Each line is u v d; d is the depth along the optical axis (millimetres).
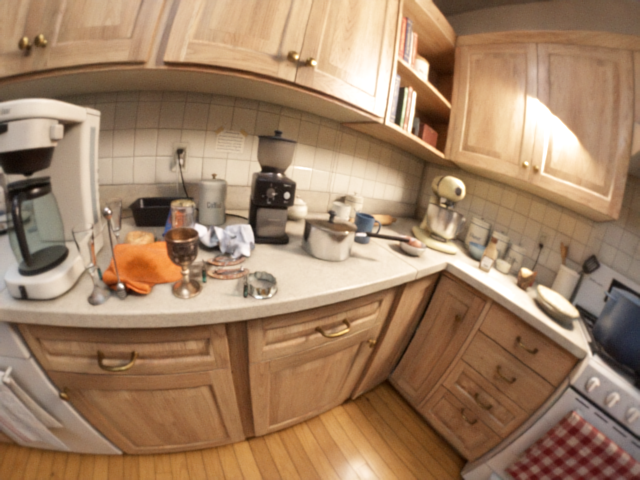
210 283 394
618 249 291
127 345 282
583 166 363
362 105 672
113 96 445
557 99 406
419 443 734
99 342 243
